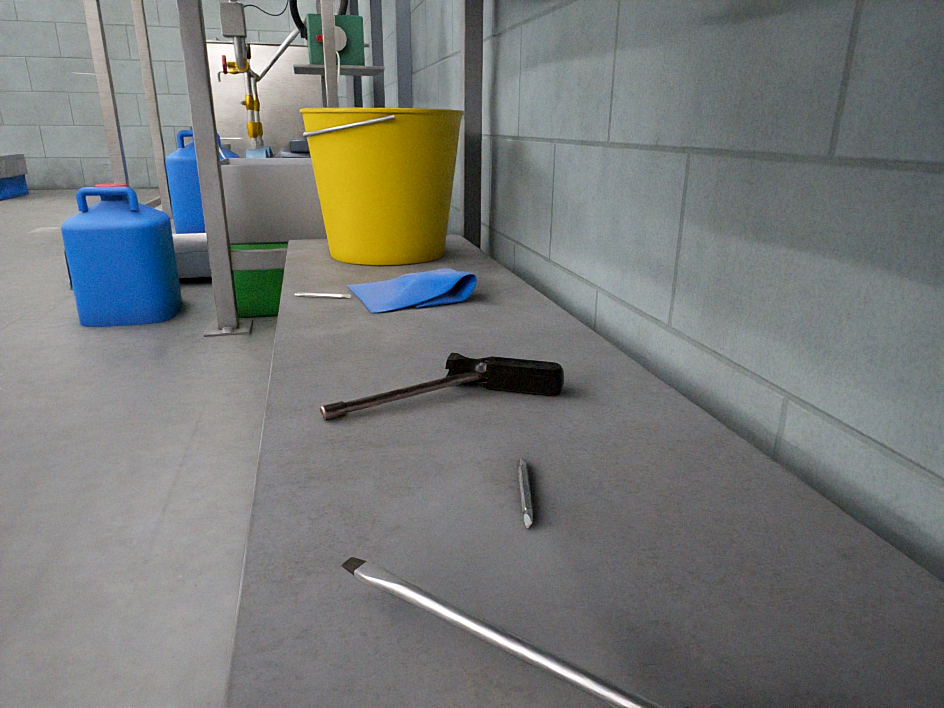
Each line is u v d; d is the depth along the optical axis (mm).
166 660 534
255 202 1395
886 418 467
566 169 1014
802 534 394
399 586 314
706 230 665
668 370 758
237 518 726
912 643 311
